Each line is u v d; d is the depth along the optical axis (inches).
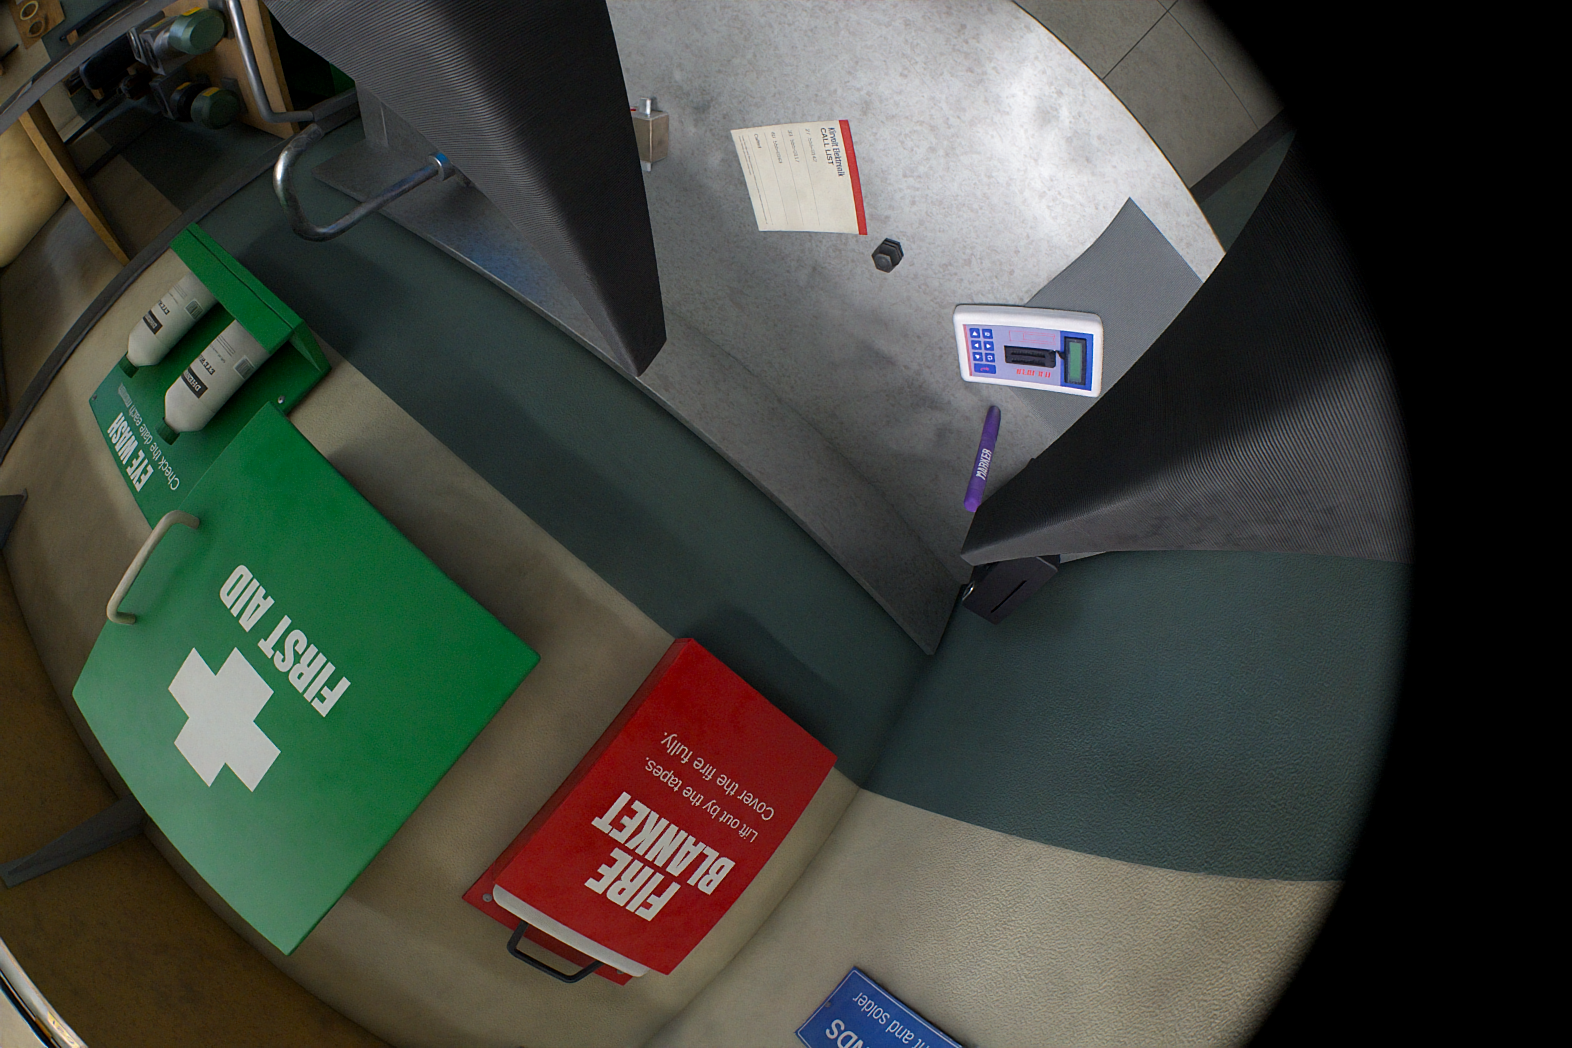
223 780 9.94
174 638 10.47
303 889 9.69
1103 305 7.09
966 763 14.20
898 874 13.13
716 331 20.70
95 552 14.48
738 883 15.01
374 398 18.78
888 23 5.27
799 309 16.53
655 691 16.13
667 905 14.43
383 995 13.10
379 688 11.57
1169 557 8.91
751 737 16.35
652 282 2.85
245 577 11.37
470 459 18.97
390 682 11.66
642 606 18.94
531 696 17.47
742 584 19.89
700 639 19.07
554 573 18.61
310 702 11.09
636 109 12.36
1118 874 5.21
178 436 14.90
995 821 11.01
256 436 12.24
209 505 11.52
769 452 20.58
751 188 13.19
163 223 18.50
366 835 10.56
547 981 14.70
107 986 4.15
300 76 22.24
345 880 10.07
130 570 9.29
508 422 19.59
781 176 12.05
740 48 8.53
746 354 20.65
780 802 15.98
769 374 20.69
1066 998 3.78
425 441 18.79
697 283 18.92
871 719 19.69
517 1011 14.04
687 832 15.20
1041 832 8.92
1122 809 6.49
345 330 19.20
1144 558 10.26
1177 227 3.34
